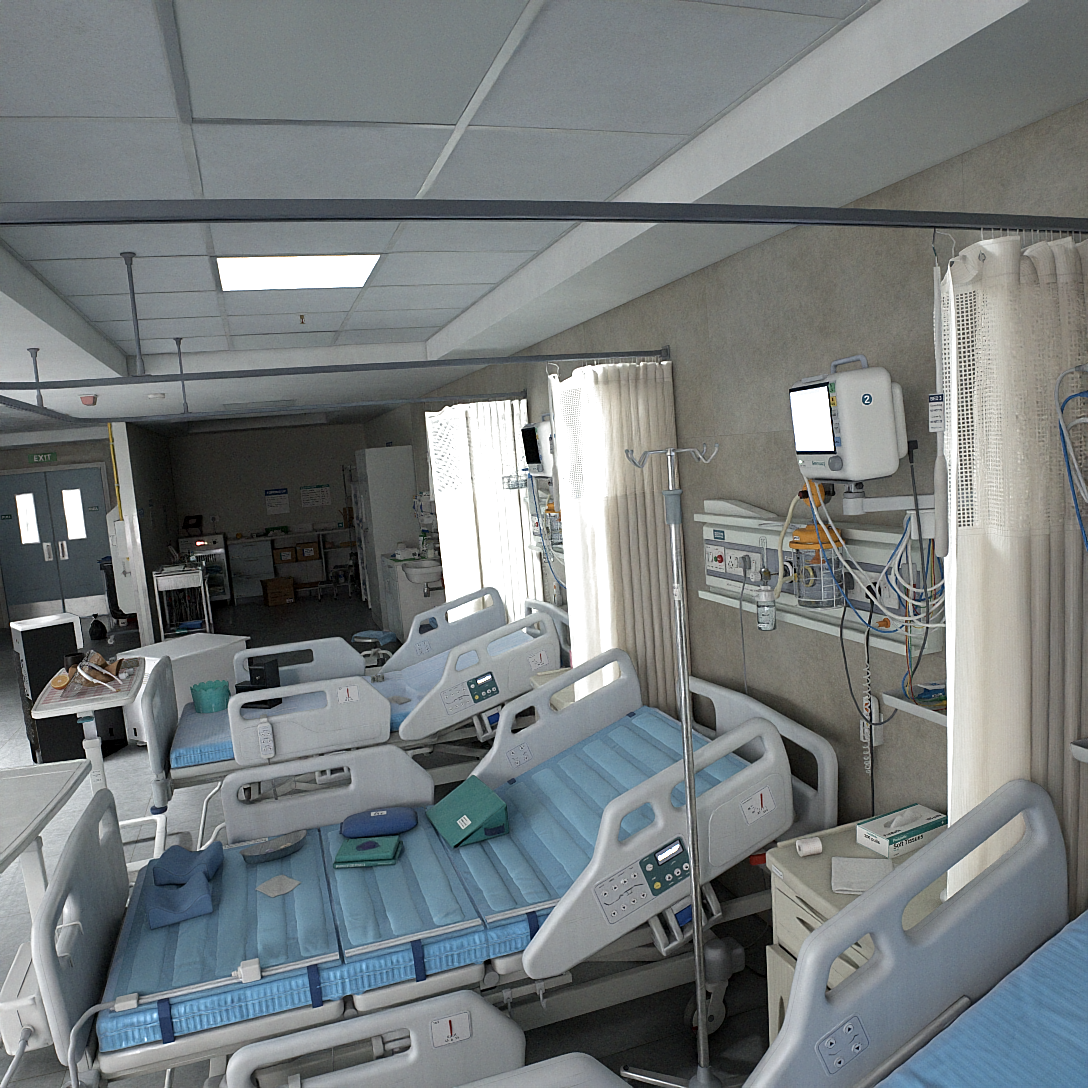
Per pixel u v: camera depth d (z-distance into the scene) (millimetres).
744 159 1924
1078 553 1499
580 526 3380
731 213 1290
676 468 3396
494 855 2542
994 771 1569
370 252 3034
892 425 1804
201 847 3916
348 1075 1968
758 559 2793
